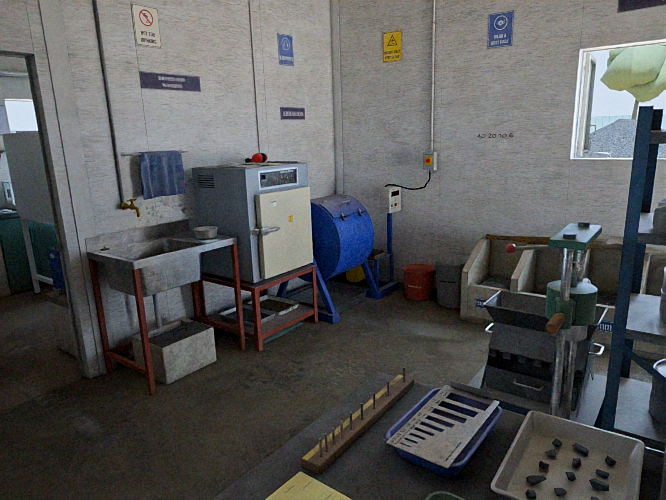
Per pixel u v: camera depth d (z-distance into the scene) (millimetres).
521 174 4014
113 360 3351
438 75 4257
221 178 3432
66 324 3544
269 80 4223
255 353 3539
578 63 3597
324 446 1053
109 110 3106
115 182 3216
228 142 3941
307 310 4023
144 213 3414
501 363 2186
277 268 3568
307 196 3745
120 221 3277
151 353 3150
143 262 2841
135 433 2619
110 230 3229
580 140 3826
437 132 4376
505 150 4050
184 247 3361
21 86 5426
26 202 4710
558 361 1359
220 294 4070
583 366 1881
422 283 4472
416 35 4299
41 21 2751
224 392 3011
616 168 3595
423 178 4557
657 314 1777
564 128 3747
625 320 1654
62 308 3525
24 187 4663
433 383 3033
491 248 4241
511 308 2190
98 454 2453
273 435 2560
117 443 2537
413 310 4286
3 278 5032
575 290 1364
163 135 3460
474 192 4288
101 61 3040
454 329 3846
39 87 2790
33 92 2828
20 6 2660
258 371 3266
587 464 999
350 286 4778
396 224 4843
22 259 5137
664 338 1599
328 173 5058
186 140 3619
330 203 4121
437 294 4404
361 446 1084
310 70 4637
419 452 976
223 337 3843
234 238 3388
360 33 4627
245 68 3991
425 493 936
